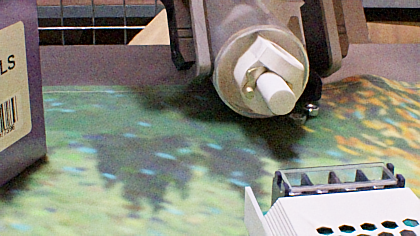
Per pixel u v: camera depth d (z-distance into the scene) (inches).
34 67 11.23
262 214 9.30
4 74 10.54
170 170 11.58
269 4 27.58
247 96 12.29
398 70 16.18
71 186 11.05
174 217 10.27
